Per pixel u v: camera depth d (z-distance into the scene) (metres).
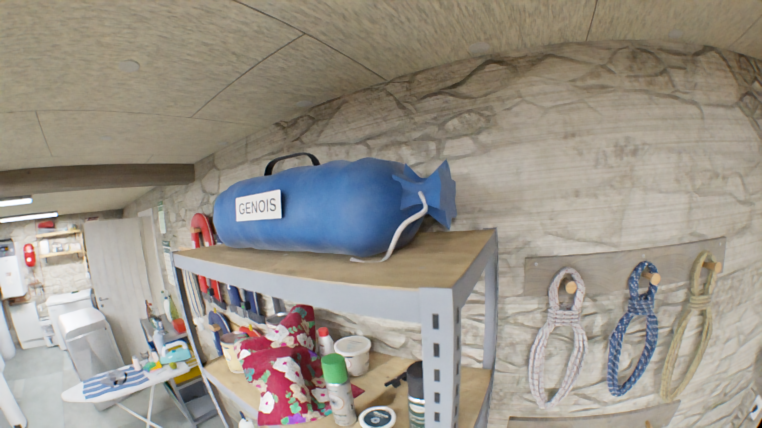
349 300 0.342
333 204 0.471
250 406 0.569
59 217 2.515
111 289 2.207
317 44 0.535
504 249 0.648
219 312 1.498
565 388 0.492
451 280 0.308
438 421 0.282
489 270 0.667
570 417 0.521
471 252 0.437
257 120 0.985
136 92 0.501
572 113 0.528
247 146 1.168
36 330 1.547
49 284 2.137
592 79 0.484
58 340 1.787
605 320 0.500
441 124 0.710
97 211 3.278
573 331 0.549
